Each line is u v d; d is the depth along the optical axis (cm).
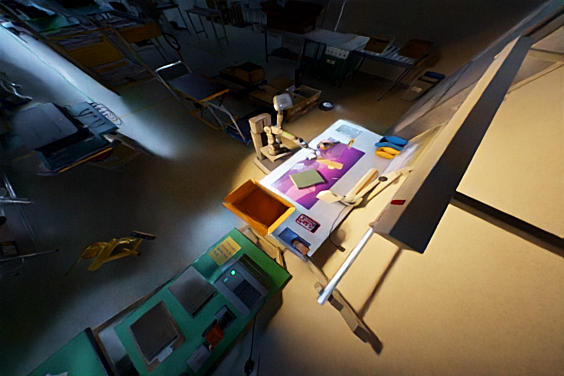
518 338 21.8
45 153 135.7
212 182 201.7
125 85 305.2
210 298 84.4
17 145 137.7
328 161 127.6
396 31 256.8
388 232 18.5
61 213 180.7
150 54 414.1
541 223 30.0
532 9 177.7
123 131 254.5
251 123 115.6
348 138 142.2
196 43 452.8
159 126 260.5
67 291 141.3
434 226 18.8
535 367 19.3
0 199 175.7
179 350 74.0
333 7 278.7
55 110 149.4
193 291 86.1
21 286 143.5
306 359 42.6
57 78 348.8
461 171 23.0
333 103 291.9
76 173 210.6
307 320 54.2
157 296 85.0
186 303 83.3
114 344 122.9
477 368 22.2
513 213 34.9
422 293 35.1
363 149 135.0
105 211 181.6
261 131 129.6
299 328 53.9
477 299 27.9
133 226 172.2
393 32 259.9
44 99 305.0
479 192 45.8
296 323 57.0
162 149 232.9
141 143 239.8
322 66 301.2
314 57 375.5
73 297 139.0
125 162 204.4
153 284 143.7
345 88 319.2
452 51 239.0
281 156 152.1
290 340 52.4
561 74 62.9
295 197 111.1
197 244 161.8
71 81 341.4
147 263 152.9
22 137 129.9
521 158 44.8
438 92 180.4
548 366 18.8
